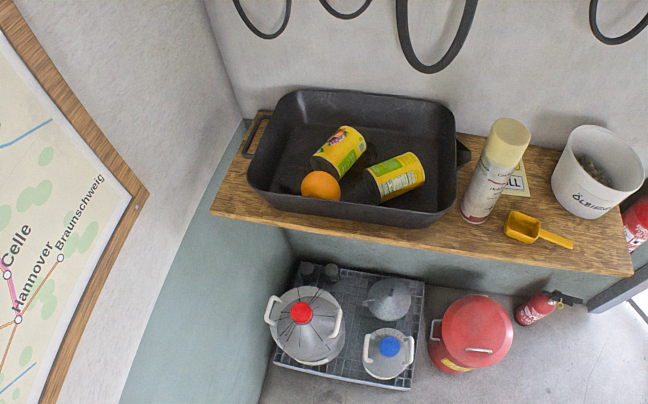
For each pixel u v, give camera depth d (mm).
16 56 285
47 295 378
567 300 1288
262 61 756
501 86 677
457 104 749
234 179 765
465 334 1185
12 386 313
